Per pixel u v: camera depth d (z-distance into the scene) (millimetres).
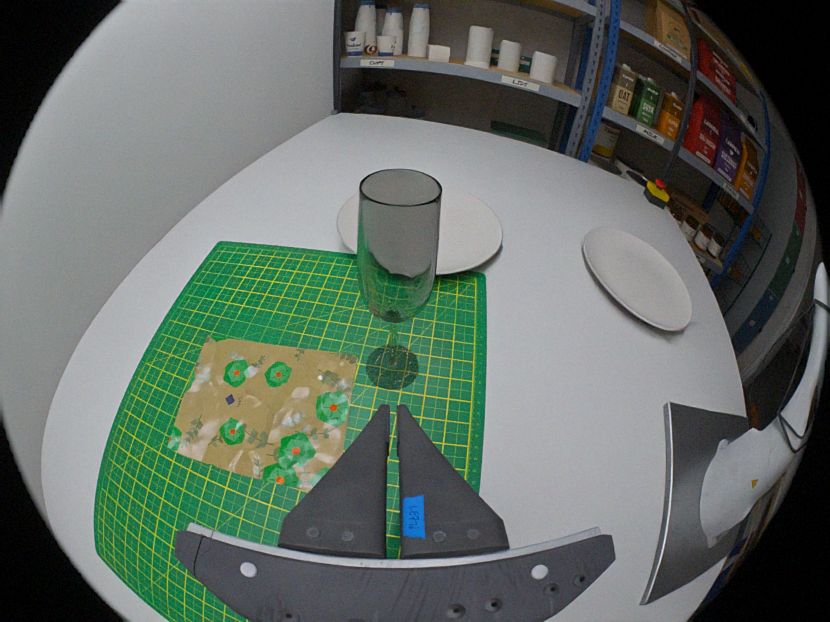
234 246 477
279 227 517
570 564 68
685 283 513
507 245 518
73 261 282
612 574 189
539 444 303
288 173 656
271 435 289
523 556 75
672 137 730
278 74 634
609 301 451
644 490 254
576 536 83
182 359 334
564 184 721
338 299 414
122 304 383
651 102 681
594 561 66
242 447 276
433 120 1450
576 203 658
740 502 123
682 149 723
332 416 311
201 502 228
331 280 436
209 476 249
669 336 411
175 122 413
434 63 861
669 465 261
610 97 772
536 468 285
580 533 84
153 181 425
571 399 339
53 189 180
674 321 413
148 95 309
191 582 160
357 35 843
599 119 815
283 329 378
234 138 603
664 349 392
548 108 1211
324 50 759
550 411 329
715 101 622
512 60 886
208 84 441
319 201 574
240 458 268
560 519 246
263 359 346
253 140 672
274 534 224
